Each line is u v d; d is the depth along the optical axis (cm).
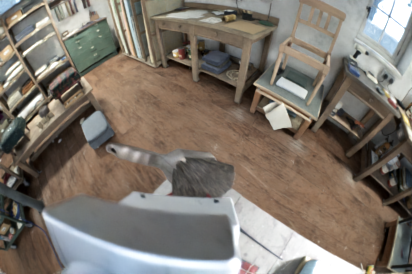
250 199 116.9
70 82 128.4
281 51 105.6
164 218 6.4
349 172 119.5
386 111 70.9
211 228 5.7
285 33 138.3
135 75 226.0
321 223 95.5
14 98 136.2
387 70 69.8
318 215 100.4
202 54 211.6
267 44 159.0
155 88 202.3
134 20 179.2
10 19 66.6
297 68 157.3
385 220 72.9
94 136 133.7
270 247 31.1
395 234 45.7
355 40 82.8
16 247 56.6
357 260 61.3
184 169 23.4
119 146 23.5
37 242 74.3
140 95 195.3
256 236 33.4
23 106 169.9
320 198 109.4
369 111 107.4
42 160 135.9
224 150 145.0
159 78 216.0
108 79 227.2
